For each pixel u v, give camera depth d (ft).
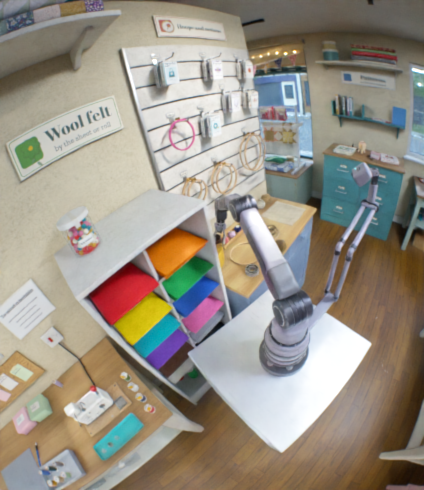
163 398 4.021
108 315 2.090
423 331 3.742
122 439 1.907
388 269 5.941
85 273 1.831
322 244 7.618
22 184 1.729
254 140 4.444
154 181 3.101
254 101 3.616
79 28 0.983
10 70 0.970
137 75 2.138
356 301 5.479
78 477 1.352
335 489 1.980
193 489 2.674
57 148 1.871
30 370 2.225
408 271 5.588
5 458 1.243
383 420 2.792
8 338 1.939
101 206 2.615
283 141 8.854
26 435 1.740
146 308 2.679
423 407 2.106
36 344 2.308
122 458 1.726
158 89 2.452
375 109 5.565
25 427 1.750
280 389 2.283
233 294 3.740
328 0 2.091
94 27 1.093
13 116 1.331
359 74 5.018
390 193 5.858
